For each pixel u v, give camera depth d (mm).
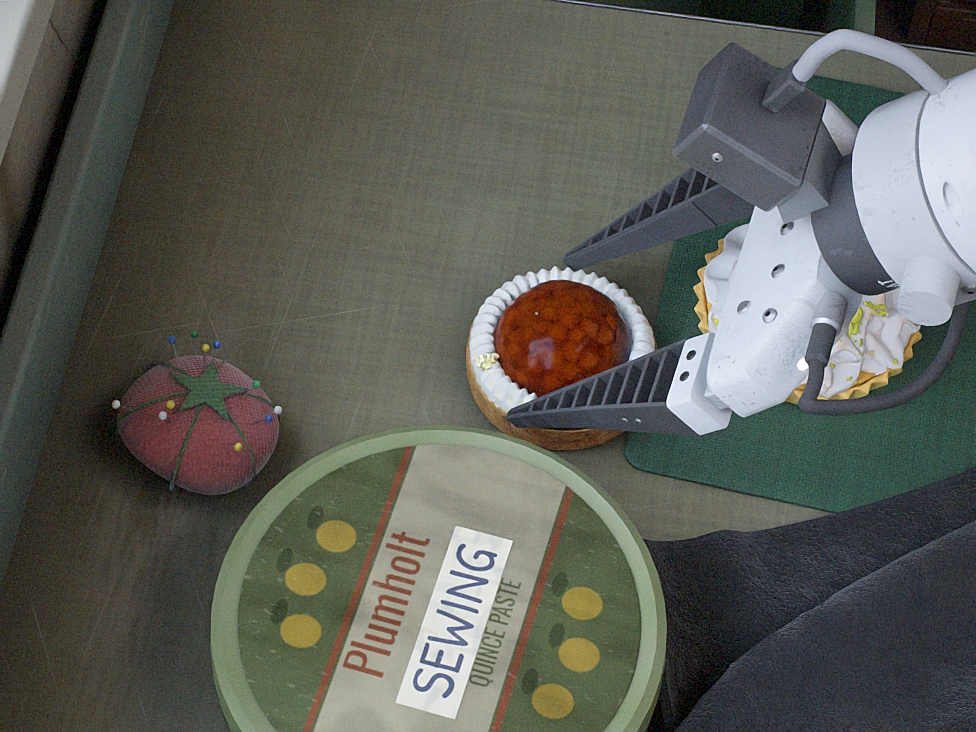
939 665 885
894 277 782
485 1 1078
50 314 914
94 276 983
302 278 987
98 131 953
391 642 819
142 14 1004
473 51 1061
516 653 819
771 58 1065
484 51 1061
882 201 771
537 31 1069
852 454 945
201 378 907
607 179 1022
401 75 1051
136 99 1016
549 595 832
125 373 957
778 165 783
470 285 988
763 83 794
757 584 903
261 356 964
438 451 864
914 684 879
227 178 1015
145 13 1010
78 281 954
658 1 1615
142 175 1014
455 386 959
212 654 827
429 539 843
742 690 853
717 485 935
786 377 809
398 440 866
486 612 827
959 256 765
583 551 842
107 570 905
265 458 909
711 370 815
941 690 877
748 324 813
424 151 1027
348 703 806
